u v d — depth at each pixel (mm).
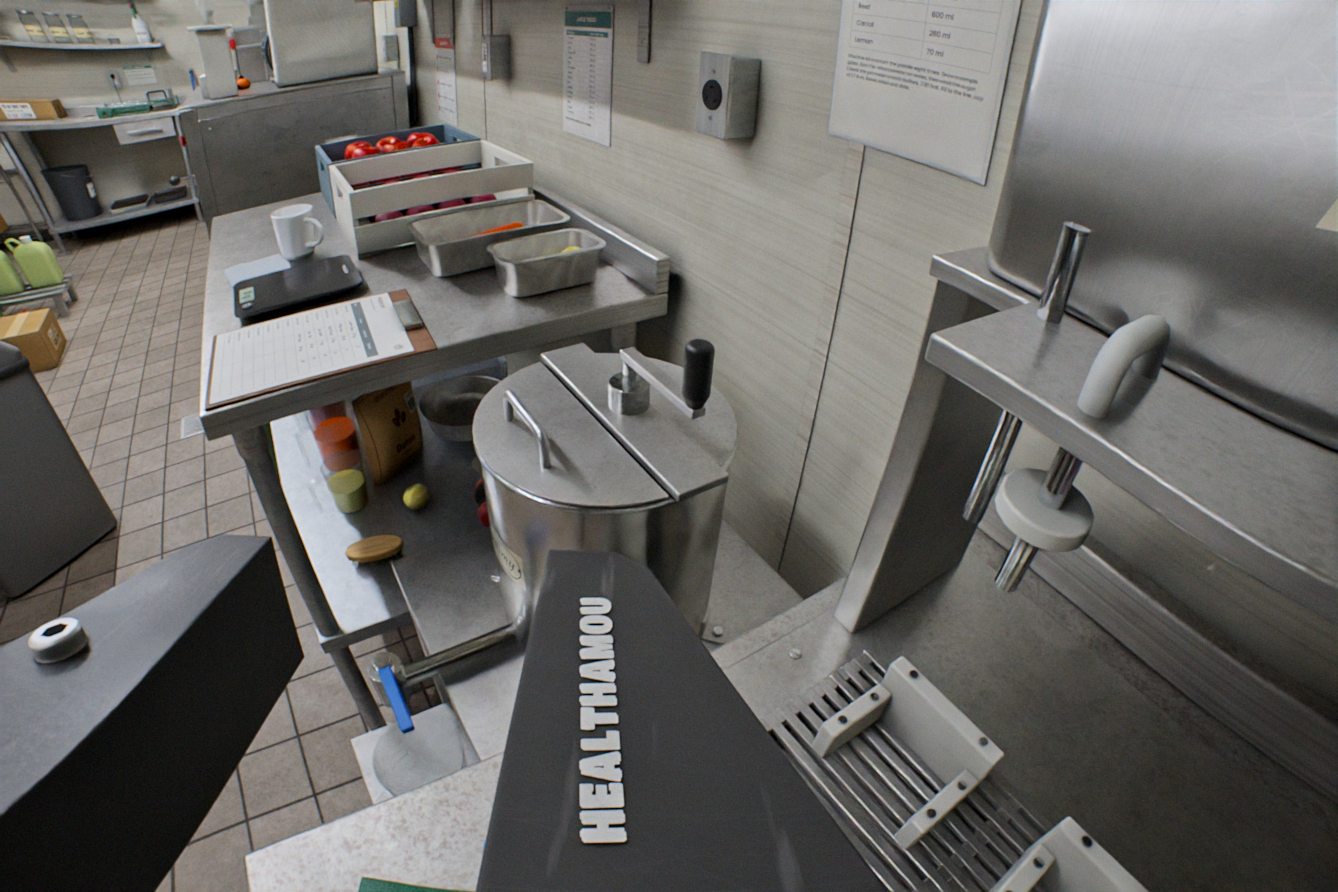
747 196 836
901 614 505
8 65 3561
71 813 52
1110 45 210
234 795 1130
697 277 992
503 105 1432
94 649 66
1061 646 472
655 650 76
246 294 958
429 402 1538
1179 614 435
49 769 50
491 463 620
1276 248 186
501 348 909
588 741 62
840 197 702
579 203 1250
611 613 83
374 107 1907
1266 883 319
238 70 2078
